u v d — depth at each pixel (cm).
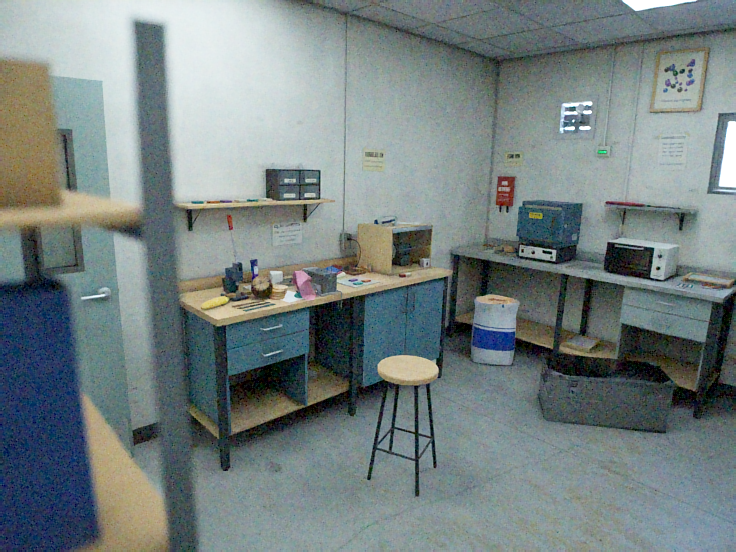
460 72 433.7
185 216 284.1
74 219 42.2
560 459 282.2
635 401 311.6
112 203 56.8
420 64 396.8
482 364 420.7
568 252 415.3
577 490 254.1
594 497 248.4
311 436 302.0
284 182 326.1
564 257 411.4
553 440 302.5
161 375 50.0
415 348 362.0
